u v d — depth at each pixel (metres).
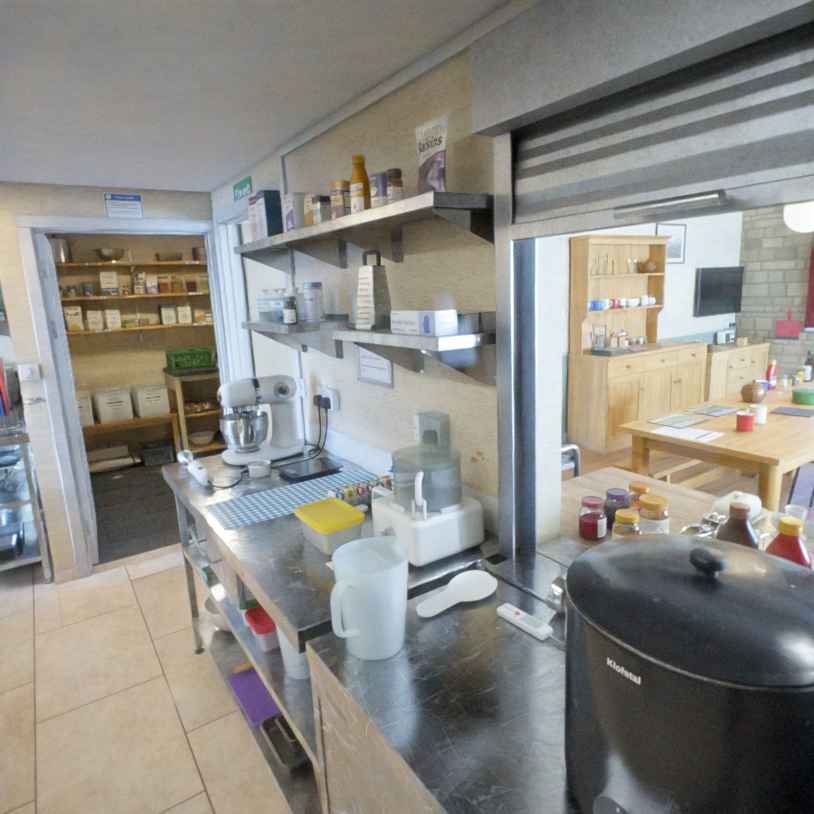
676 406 5.697
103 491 4.807
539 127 1.205
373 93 1.770
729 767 0.573
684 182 0.939
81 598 3.090
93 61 1.480
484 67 1.173
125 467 5.469
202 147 2.378
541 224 1.182
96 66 1.512
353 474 2.157
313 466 2.222
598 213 1.063
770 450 2.663
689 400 5.830
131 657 2.561
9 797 1.867
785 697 0.548
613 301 5.407
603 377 5.068
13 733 2.143
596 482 1.956
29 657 2.597
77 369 5.343
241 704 1.969
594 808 0.699
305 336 2.179
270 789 1.848
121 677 2.429
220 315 3.537
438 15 1.313
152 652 2.590
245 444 2.338
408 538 1.400
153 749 2.035
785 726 0.554
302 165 2.305
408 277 1.786
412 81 1.618
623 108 1.029
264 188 2.648
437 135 1.341
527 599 1.257
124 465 5.350
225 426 2.322
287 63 1.547
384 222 1.684
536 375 1.379
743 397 3.653
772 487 2.650
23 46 1.377
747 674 0.558
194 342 5.896
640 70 0.903
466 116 1.457
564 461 2.191
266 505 1.882
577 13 0.973
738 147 0.862
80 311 5.097
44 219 2.968
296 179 2.372
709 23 0.799
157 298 5.640
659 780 0.616
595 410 5.196
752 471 2.729
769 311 6.680
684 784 0.598
